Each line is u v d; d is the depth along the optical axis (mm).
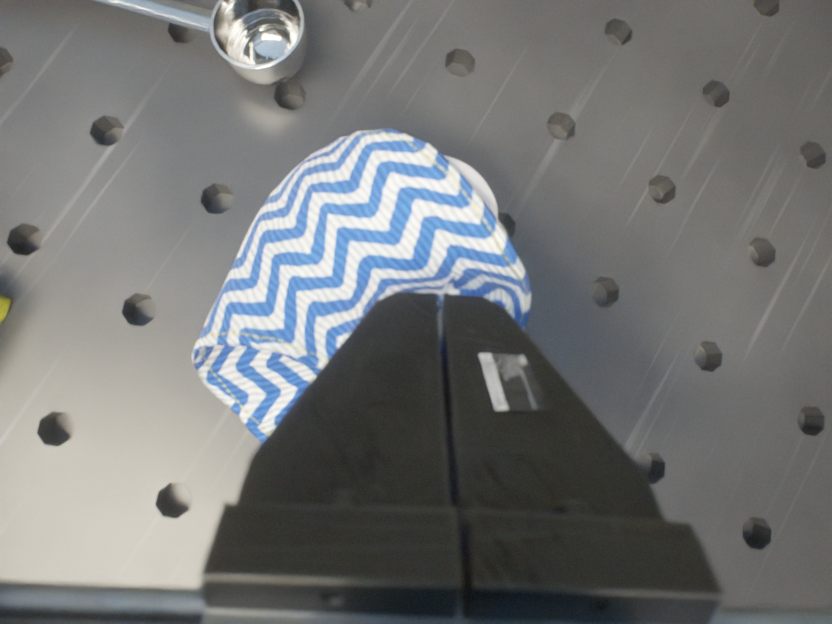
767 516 253
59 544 225
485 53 267
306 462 108
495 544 89
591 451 115
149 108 249
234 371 235
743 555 250
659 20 277
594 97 269
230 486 234
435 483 106
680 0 280
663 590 85
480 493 105
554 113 266
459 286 173
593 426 121
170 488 243
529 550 88
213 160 249
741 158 272
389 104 259
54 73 247
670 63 275
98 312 237
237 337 207
